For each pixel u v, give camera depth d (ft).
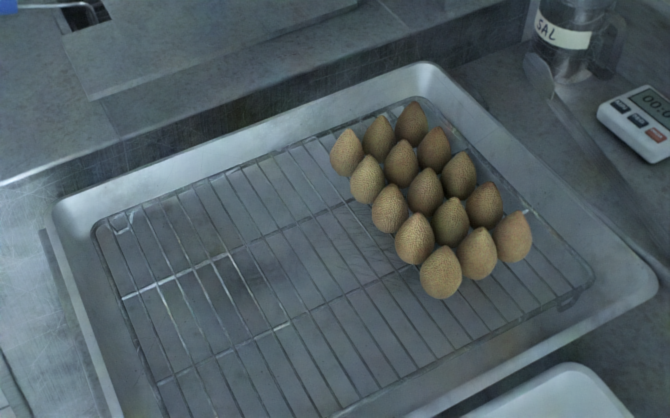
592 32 2.324
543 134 2.308
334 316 1.799
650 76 2.364
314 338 1.848
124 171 2.378
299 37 2.592
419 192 1.929
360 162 1.985
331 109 2.303
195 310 1.921
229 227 2.103
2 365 2.689
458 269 1.762
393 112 2.386
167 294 1.959
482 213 1.890
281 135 2.262
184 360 1.824
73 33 2.619
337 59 2.506
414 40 2.617
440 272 1.747
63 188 2.308
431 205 1.937
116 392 1.661
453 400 1.608
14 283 2.459
